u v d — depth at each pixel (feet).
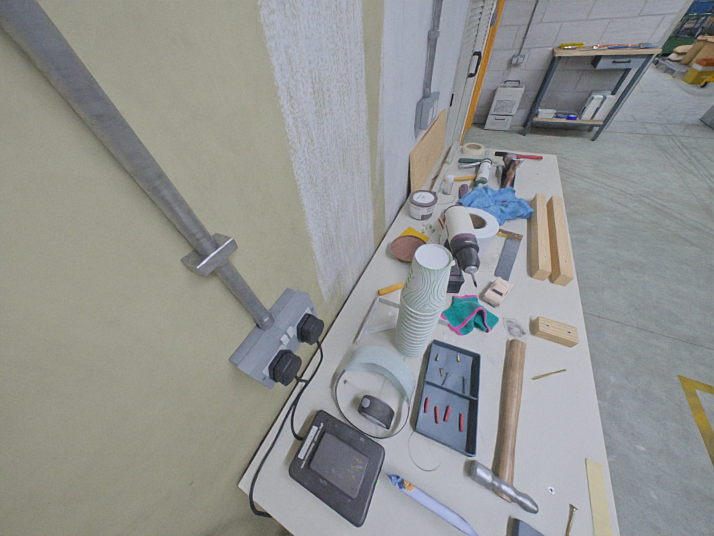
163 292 0.734
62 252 0.516
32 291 0.493
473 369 1.733
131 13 0.505
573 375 1.663
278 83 0.891
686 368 3.880
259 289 1.134
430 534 1.215
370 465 1.299
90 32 0.464
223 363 1.060
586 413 1.510
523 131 11.079
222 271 0.821
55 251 0.506
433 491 1.321
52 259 0.505
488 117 11.140
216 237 0.812
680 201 6.770
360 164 1.741
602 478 1.303
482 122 12.146
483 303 2.111
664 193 7.078
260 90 0.832
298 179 1.158
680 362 3.947
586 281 5.173
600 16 8.393
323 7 0.982
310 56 0.996
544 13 8.892
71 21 0.440
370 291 2.296
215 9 0.640
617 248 5.749
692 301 4.668
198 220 0.693
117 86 0.518
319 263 1.612
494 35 9.206
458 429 1.497
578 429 1.458
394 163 2.477
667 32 8.034
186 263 0.737
